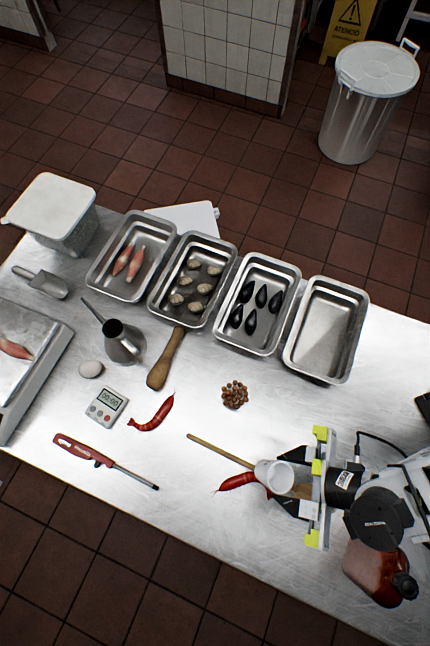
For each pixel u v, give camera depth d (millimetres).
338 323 906
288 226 2107
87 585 1401
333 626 1355
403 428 804
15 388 747
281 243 2058
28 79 2627
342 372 807
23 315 812
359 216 2140
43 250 989
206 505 739
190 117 2476
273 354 872
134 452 780
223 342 884
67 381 842
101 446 784
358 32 2500
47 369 824
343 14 2456
